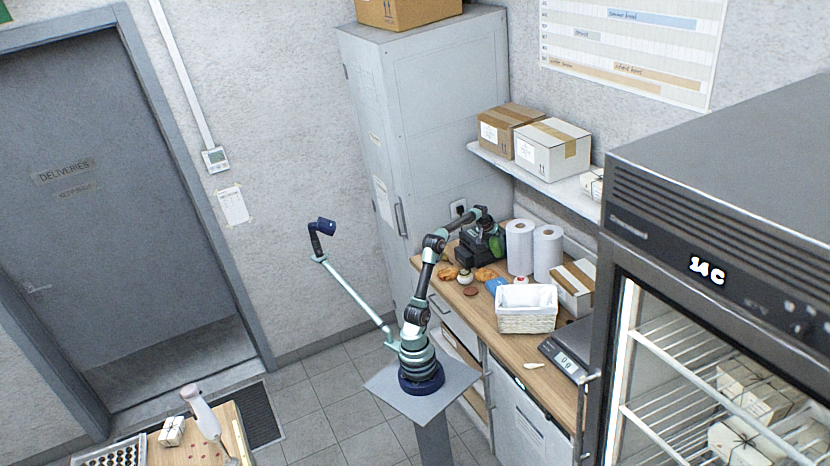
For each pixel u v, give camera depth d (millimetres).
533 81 2362
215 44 2537
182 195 3041
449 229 1945
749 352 1027
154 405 3606
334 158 3052
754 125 1145
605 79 1969
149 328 3384
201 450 2023
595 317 1439
